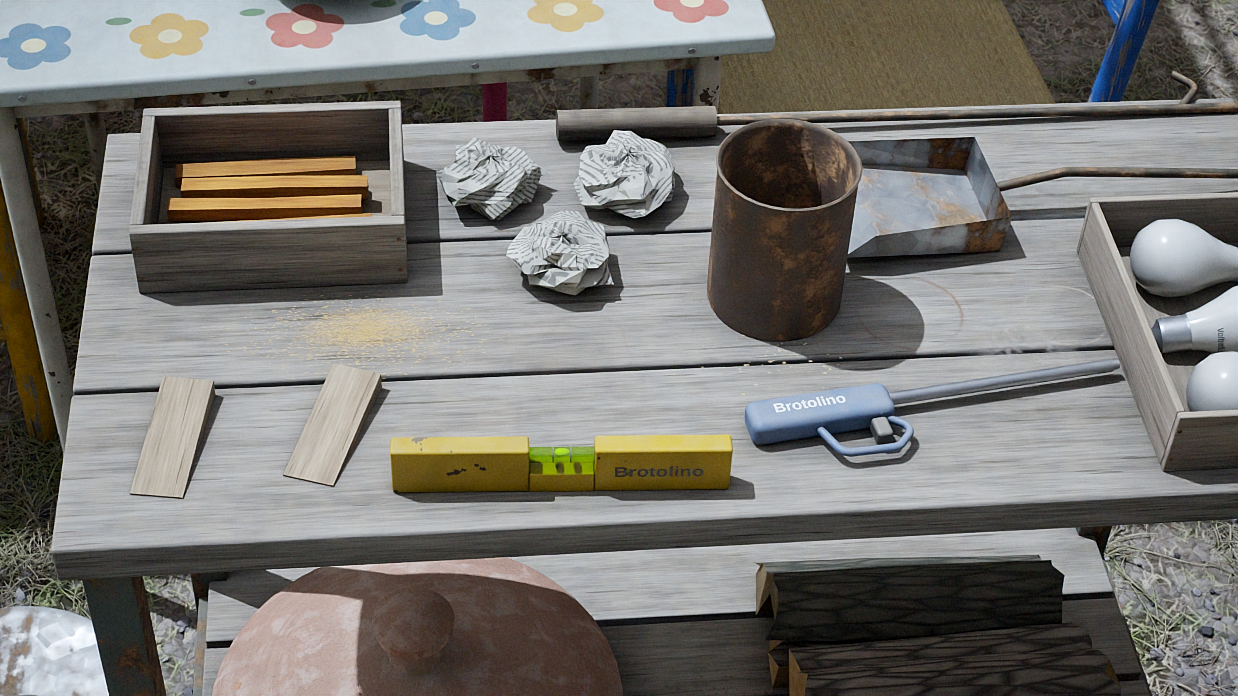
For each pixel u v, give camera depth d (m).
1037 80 2.338
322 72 1.812
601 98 2.998
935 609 1.886
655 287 1.537
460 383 1.456
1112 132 1.696
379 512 1.364
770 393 1.459
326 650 1.824
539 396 1.449
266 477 1.384
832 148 1.478
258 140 1.598
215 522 1.353
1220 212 1.563
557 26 1.866
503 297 1.523
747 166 1.500
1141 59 3.117
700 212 1.603
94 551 1.335
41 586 2.292
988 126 1.696
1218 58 3.126
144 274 1.499
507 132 1.668
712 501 1.382
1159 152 1.679
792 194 1.526
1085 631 1.855
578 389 1.455
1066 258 1.578
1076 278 1.561
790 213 1.412
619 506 1.376
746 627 1.962
